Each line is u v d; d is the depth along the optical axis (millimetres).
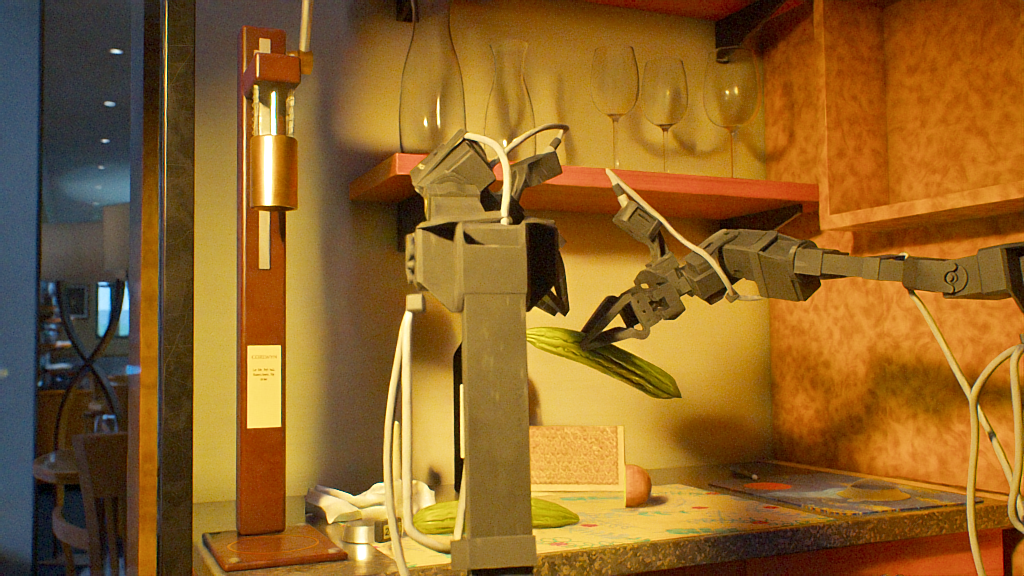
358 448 1438
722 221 1721
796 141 1700
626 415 1630
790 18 1717
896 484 1410
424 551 996
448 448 1496
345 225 1448
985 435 1330
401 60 1498
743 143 1762
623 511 1220
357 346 1445
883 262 948
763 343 1756
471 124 1541
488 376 620
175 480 973
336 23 1458
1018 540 1291
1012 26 1298
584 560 993
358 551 1003
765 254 1061
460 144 914
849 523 1140
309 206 1427
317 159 1435
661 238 1119
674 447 1666
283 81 1012
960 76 1374
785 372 1720
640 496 1223
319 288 1426
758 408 1744
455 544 618
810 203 1537
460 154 886
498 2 1572
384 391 1459
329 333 1429
